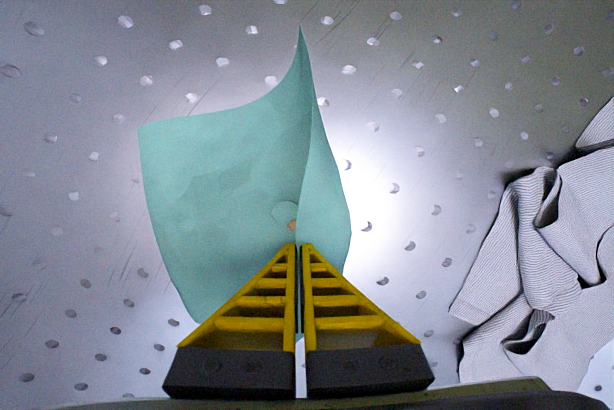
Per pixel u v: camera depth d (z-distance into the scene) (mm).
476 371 295
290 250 112
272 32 206
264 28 205
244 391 50
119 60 193
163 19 192
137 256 223
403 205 246
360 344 80
